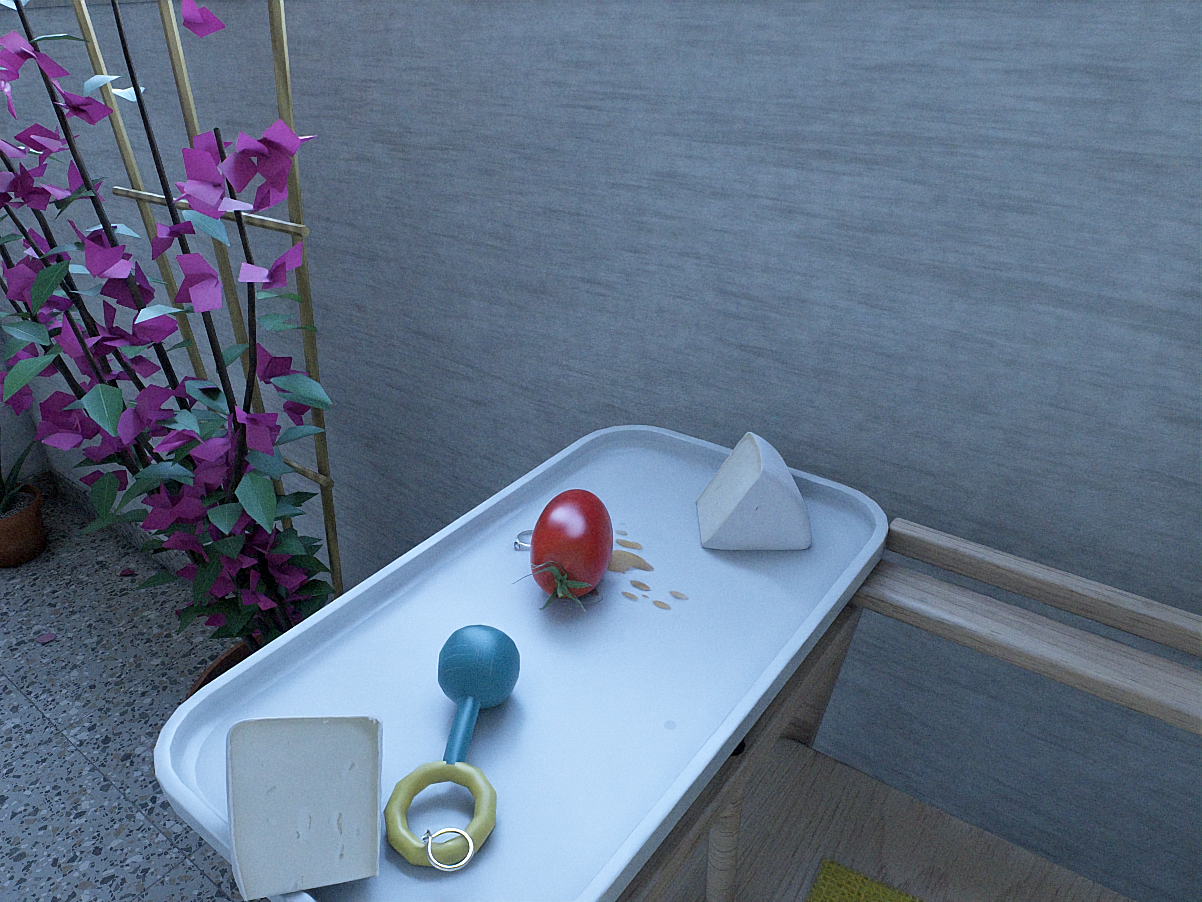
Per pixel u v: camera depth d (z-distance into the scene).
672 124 0.701
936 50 0.561
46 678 1.576
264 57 0.971
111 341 0.772
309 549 1.007
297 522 1.401
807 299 0.695
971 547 0.566
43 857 1.249
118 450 0.915
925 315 0.642
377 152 0.924
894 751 0.838
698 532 0.615
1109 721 0.686
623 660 0.507
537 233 0.837
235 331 0.914
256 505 0.693
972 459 0.666
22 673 1.589
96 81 0.709
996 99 0.552
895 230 0.629
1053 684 0.703
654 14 0.670
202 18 0.712
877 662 0.805
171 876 1.222
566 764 0.443
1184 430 0.566
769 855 0.611
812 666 0.540
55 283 0.703
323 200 1.014
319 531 1.367
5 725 1.477
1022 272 0.588
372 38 0.859
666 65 0.682
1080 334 0.581
